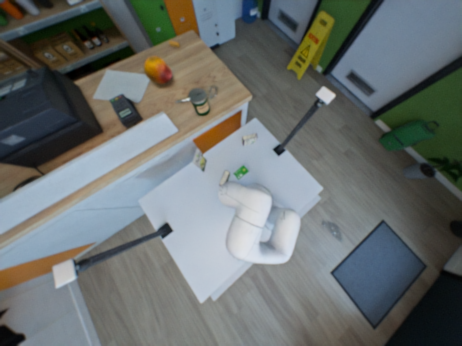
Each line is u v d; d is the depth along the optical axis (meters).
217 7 1.716
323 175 1.607
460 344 0.986
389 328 1.241
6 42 1.103
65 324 1.077
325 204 1.519
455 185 1.541
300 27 1.986
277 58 2.077
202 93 0.635
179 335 1.194
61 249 0.949
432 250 1.421
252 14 2.134
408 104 1.473
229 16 1.878
